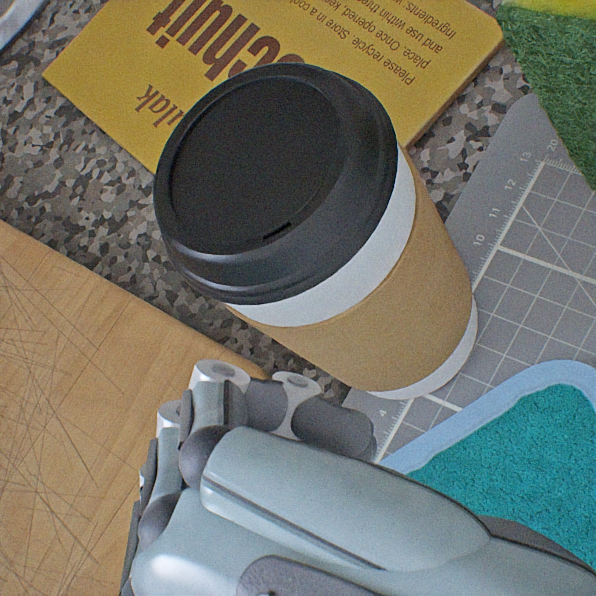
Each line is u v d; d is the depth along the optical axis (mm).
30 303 534
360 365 441
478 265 488
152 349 503
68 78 598
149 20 593
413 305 426
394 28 540
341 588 216
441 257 433
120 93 583
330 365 443
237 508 226
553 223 483
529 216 487
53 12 624
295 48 556
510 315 475
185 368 494
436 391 475
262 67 414
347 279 400
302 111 404
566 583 210
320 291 399
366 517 218
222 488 227
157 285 542
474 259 489
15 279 541
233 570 225
